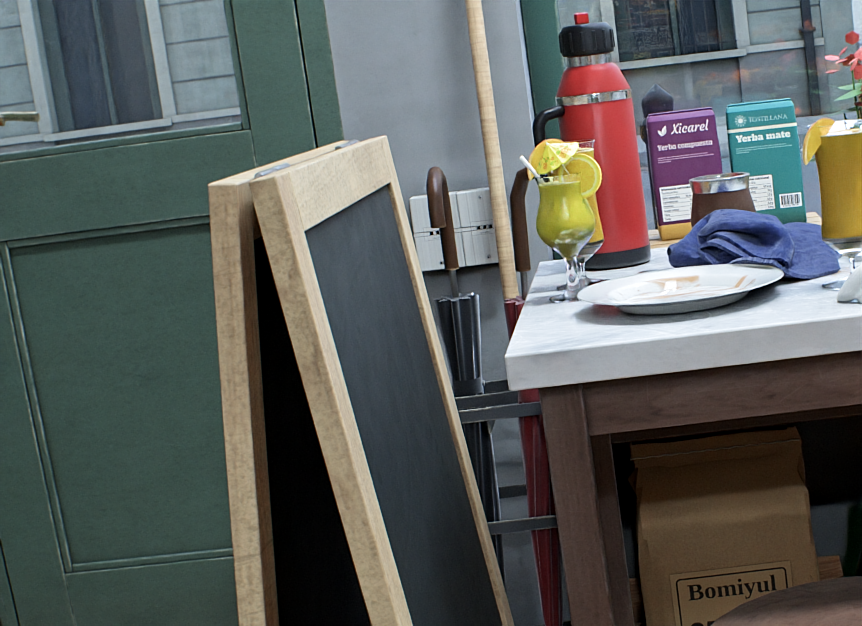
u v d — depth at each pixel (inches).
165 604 100.05
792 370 55.62
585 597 56.61
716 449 84.86
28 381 97.11
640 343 53.82
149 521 99.40
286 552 50.72
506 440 98.38
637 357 53.91
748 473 84.47
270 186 43.67
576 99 70.33
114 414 97.97
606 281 62.98
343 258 51.58
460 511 63.31
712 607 83.57
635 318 58.11
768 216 66.69
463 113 94.33
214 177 94.74
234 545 45.71
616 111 70.64
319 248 48.27
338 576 59.93
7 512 98.60
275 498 49.30
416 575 51.59
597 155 70.70
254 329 45.60
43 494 98.41
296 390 52.87
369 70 93.70
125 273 96.23
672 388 55.65
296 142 94.43
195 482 98.96
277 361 50.00
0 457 97.87
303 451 53.84
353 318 51.02
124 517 99.31
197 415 98.10
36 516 98.69
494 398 91.70
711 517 83.64
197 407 98.00
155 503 99.17
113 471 98.70
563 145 62.73
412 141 94.59
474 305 91.38
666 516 83.70
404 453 54.41
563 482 55.74
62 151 94.34
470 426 92.41
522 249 86.42
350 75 93.73
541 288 68.57
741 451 84.95
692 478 84.49
